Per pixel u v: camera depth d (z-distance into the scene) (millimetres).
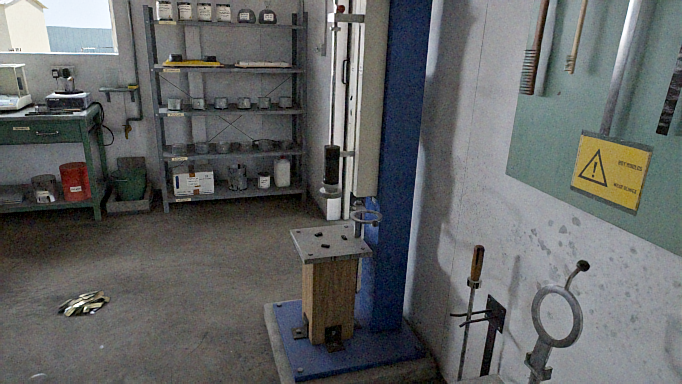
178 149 3696
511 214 1490
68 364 2070
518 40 1400
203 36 3887
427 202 2040
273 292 2688
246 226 3567
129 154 4029
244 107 3753
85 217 3634
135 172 3989
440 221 1940
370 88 1798
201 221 3631
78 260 2976
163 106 3786
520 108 1387
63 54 3629
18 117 3154
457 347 1879
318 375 1920
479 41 1589
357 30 1789
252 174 4425
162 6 3329
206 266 2954
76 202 3482
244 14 3529
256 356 2160
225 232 3451
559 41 1222
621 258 1107
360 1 1739
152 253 3098
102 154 3905
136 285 2713
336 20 1686
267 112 3744
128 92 3860
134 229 3451
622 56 1017
